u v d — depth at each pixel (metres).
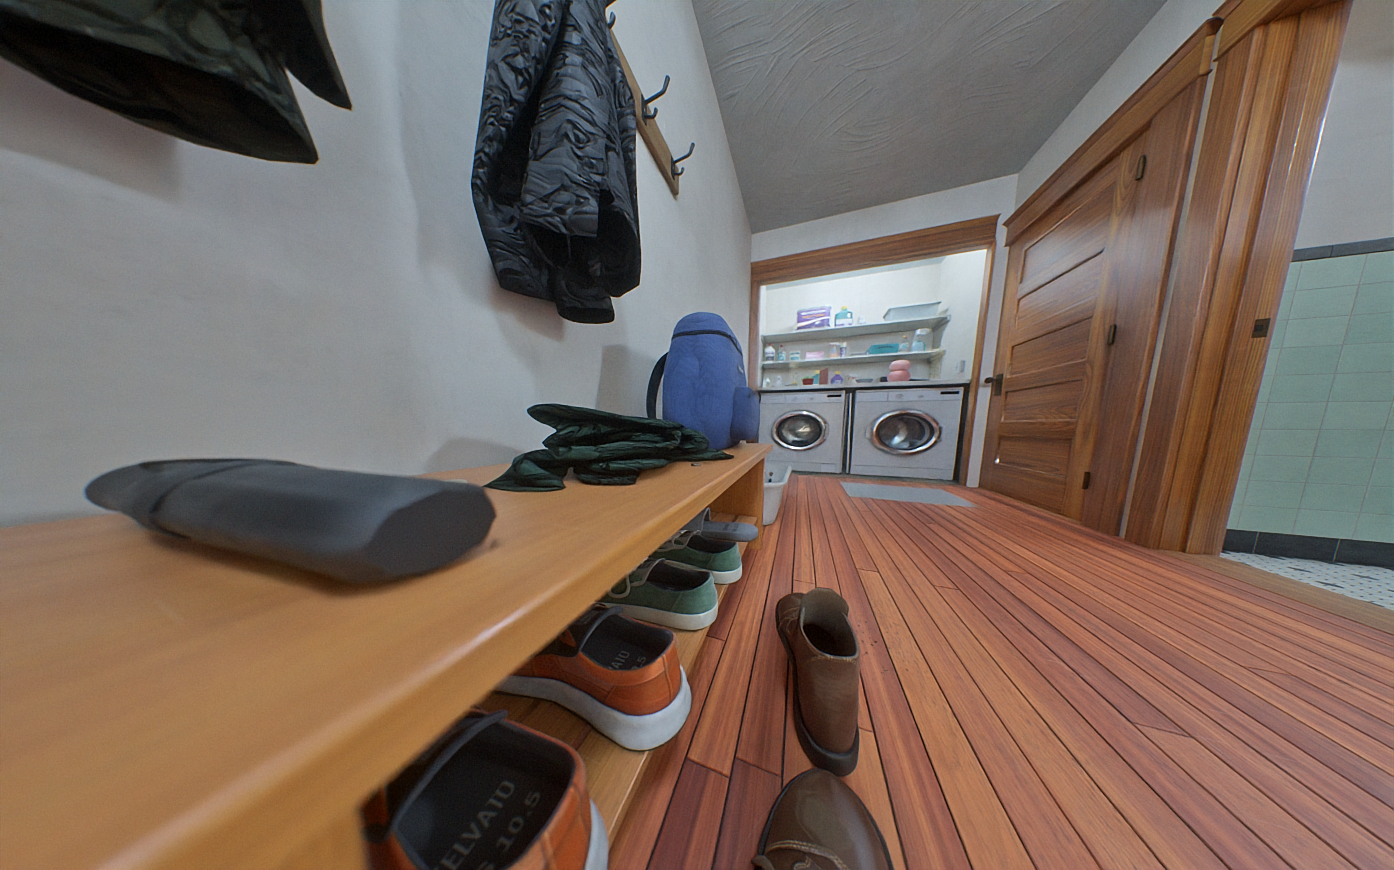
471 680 0.072
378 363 0.285
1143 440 0.908
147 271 0.183
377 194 0.279
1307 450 0.800
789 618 0.483
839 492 1.596
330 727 0.052
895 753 0.324
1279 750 0.330
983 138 1.362
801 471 2.319
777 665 0.442
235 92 0.180
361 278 0.271
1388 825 0.268
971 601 0.609
